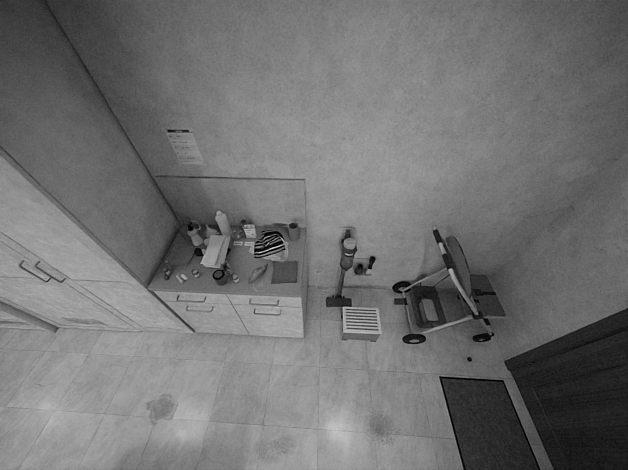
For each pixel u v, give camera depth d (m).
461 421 1.727
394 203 1.579
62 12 0.941
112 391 1.886
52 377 1.957
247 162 1.407
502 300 2.036
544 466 1.573
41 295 1.674
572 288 1.478
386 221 1.709
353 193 1.536
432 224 1.706
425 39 0.941
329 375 1.937
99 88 1.145
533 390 1.724
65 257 1.275
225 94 1.134
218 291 1.449
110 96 1.170
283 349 2.071
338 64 1.019
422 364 1.979
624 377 1.217
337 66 1.025
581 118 1.126
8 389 1.906
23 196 0.947
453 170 1.371
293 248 1.657
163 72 1.079
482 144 1.247
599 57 0.953
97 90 1.137
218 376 1.944
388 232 1.795
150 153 1.398
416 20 0.901
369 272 2.097
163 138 1.321
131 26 0.962
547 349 1.611
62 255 1.262
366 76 1.047
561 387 1.527
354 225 1.758
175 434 1.708
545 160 1.294
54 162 0.965
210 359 2.028
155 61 1.048
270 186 1.513
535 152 1.263
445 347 2.063
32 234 1.136
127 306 1.737
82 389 1.898
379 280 2.317
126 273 1.365
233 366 1.990
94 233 1.145
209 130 1.272
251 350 2.070
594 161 1.283
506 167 1.338
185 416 1.775
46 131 0.933
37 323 2.050
